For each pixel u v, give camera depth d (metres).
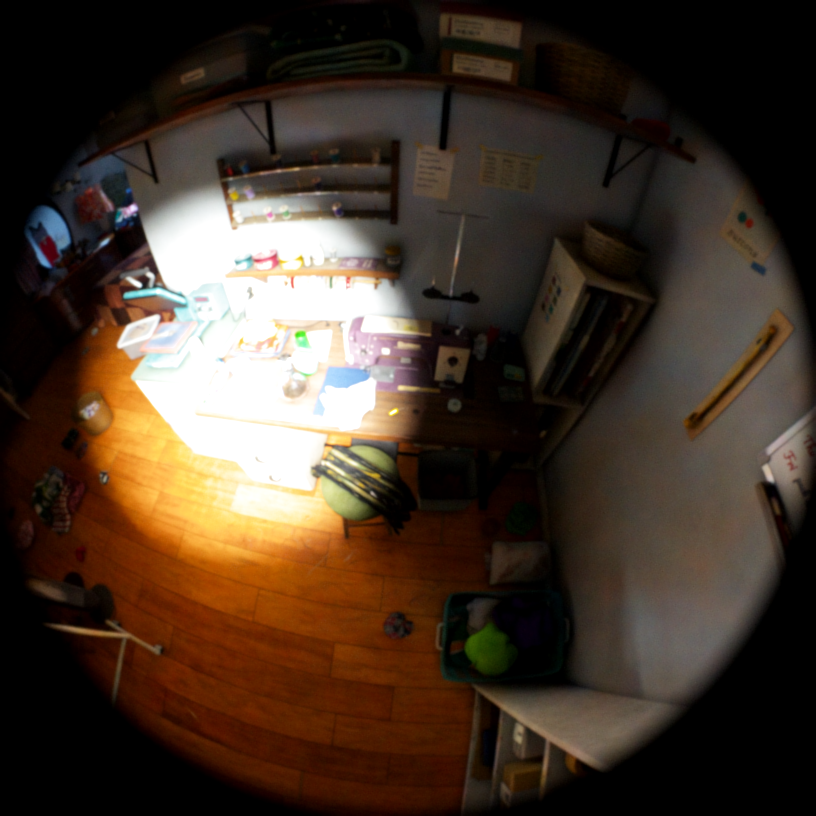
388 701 1.046
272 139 0.800
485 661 0.873
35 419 1.838
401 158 0.871
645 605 0.673
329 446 1.819
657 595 0.638
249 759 0.750
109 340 2.572
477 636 0.963
